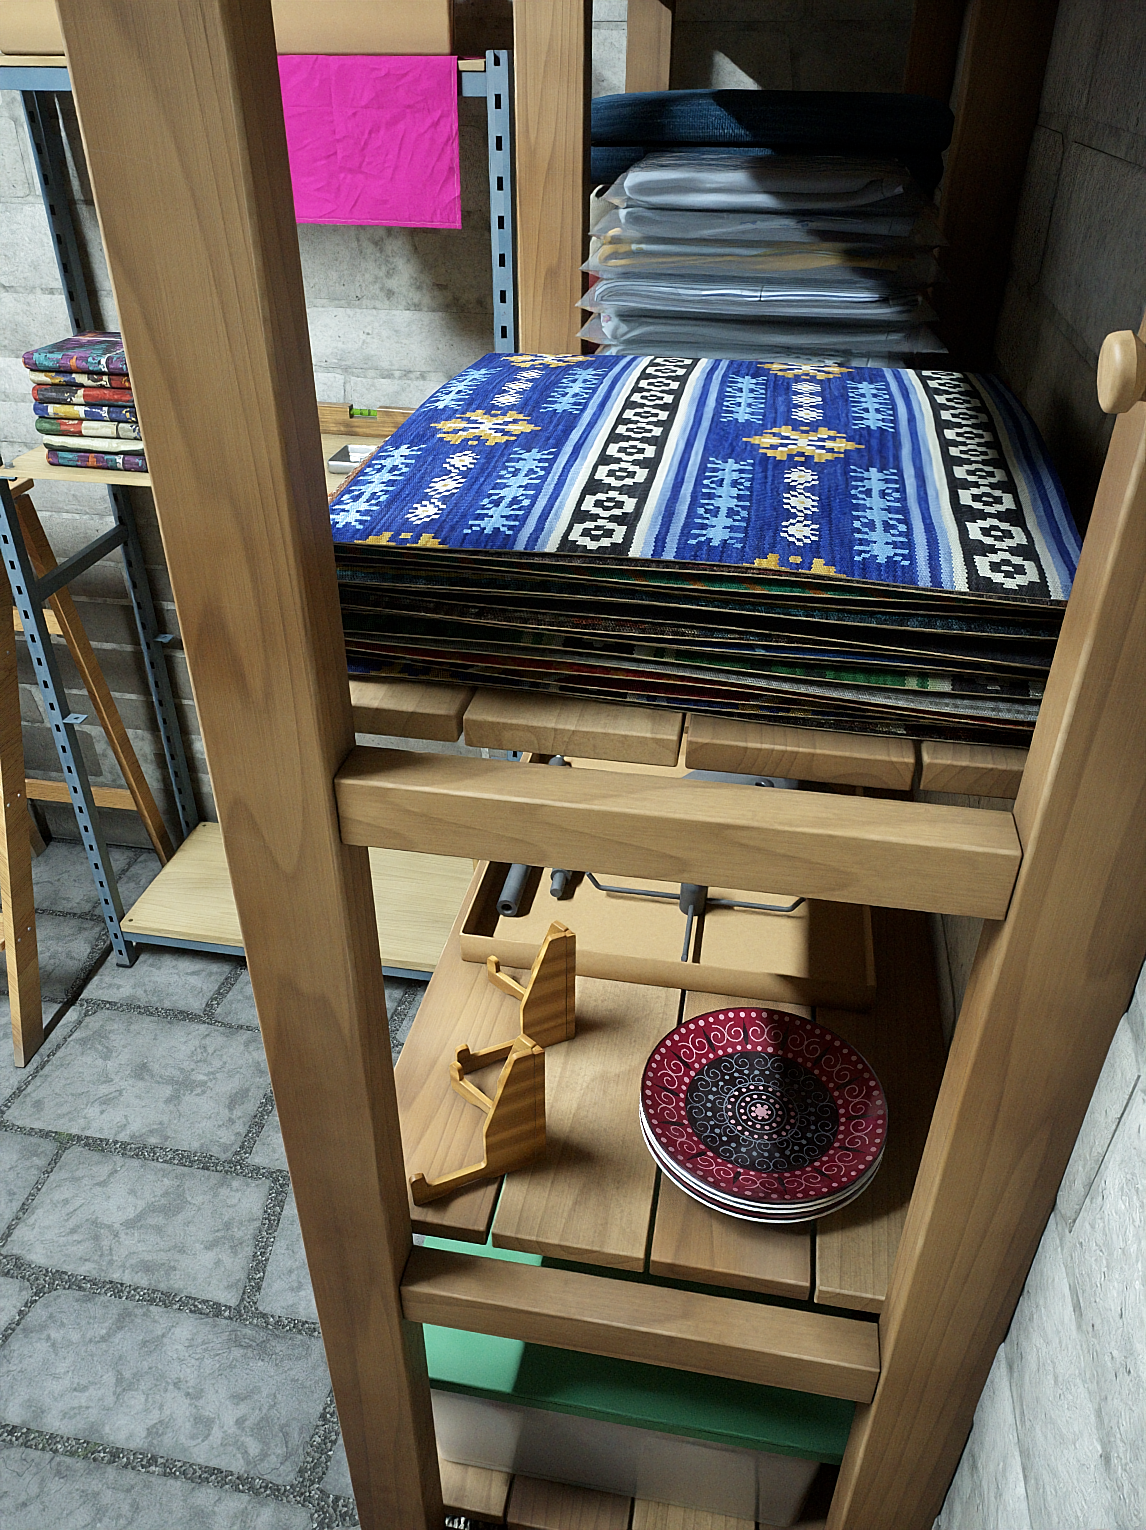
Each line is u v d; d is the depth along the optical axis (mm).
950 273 1126
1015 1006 599
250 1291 1943
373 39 1611
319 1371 1824
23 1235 2027
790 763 599
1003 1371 740
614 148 1210
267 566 539
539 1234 867
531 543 587
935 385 834
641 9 1716
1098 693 498
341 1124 754
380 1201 792
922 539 587
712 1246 859
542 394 802
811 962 1119
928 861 565
